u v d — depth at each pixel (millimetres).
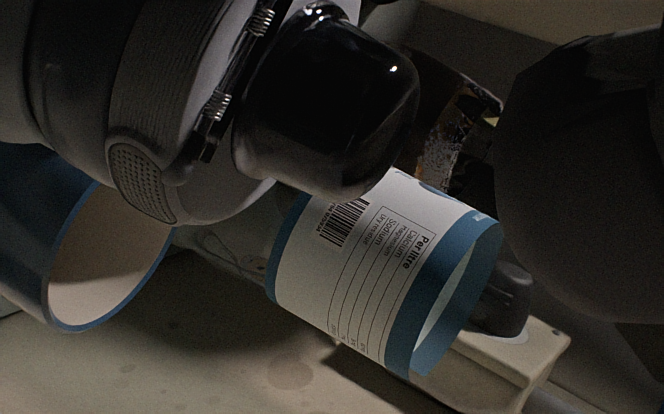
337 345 680
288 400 604
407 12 842
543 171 66
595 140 62
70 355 570
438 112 737
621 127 60
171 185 199
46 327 586
